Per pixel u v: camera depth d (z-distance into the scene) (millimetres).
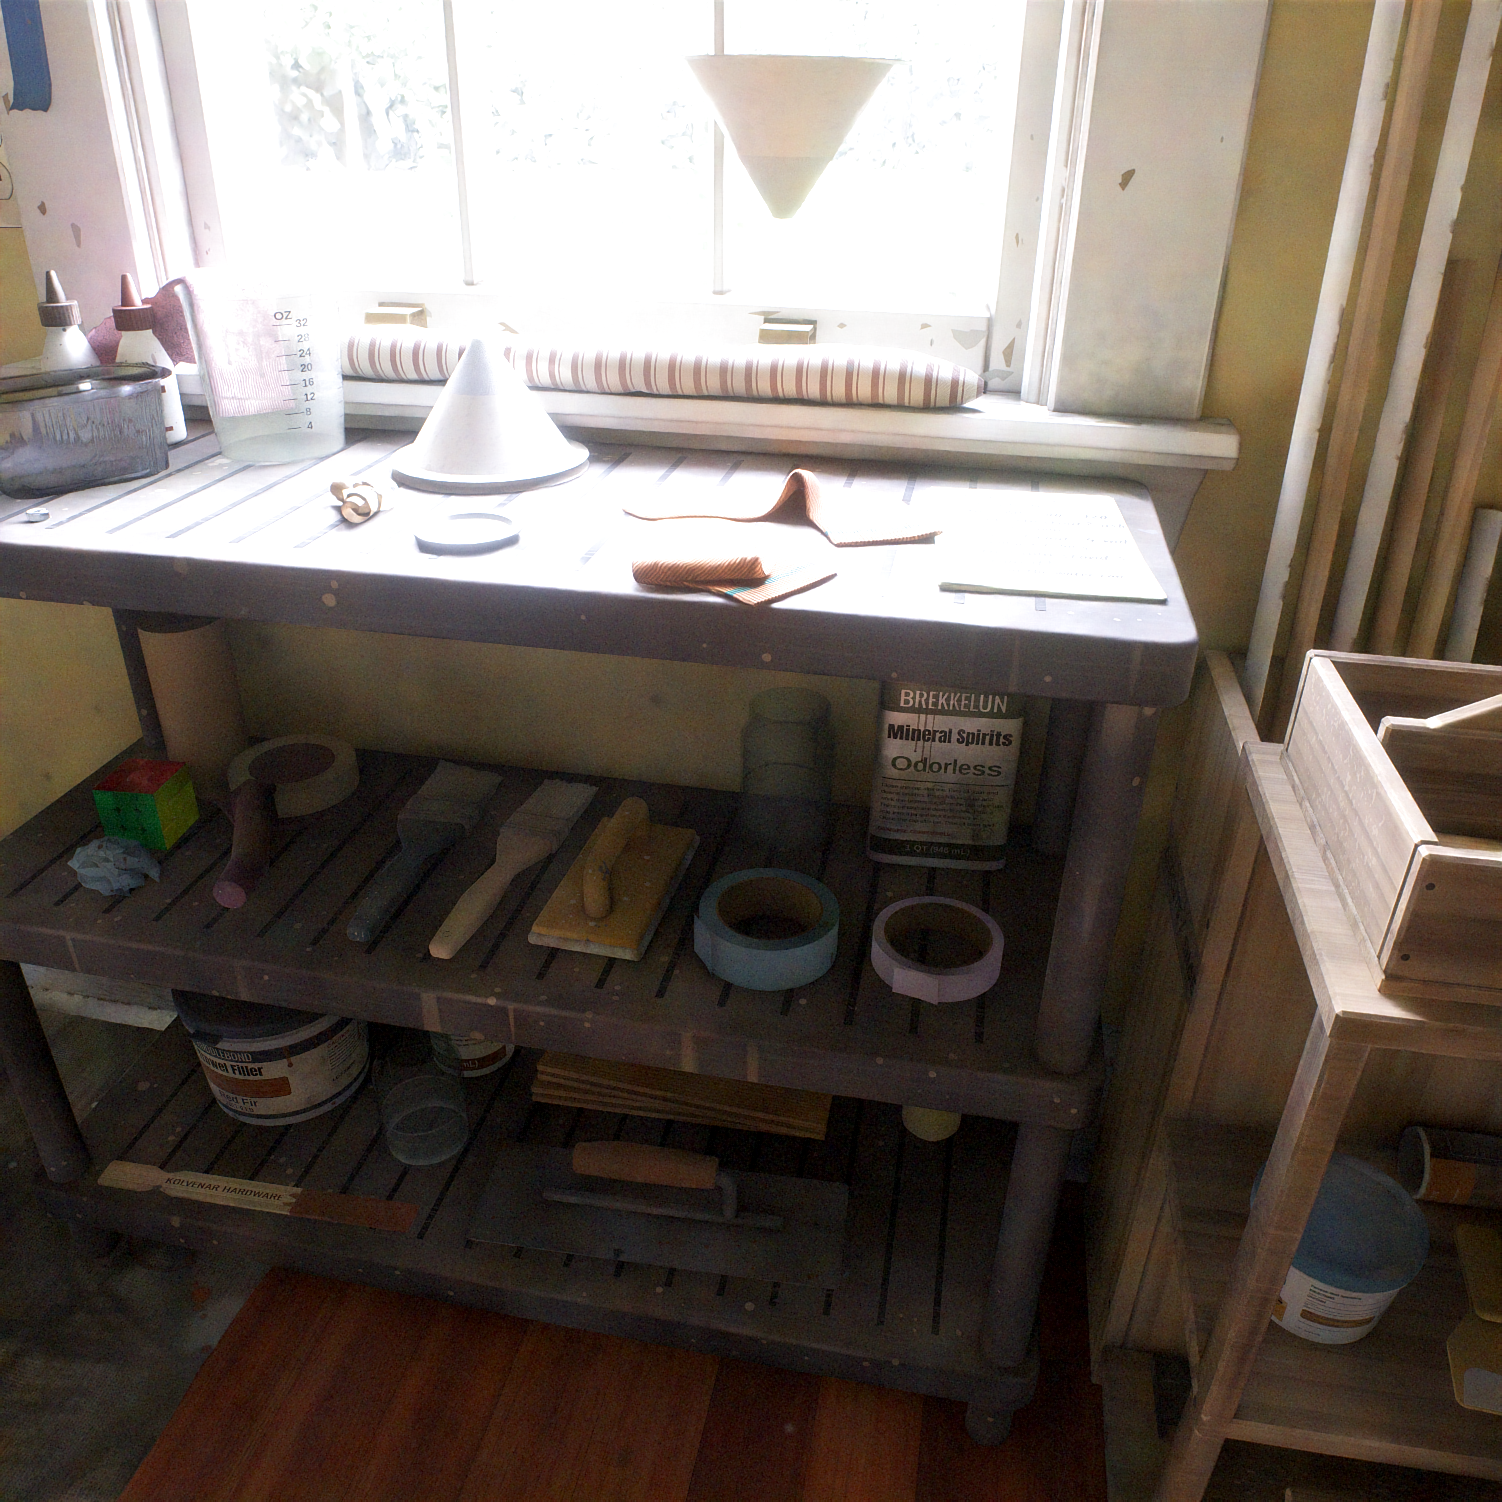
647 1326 983
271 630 1163
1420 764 588
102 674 1231
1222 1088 860
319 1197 1069
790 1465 975
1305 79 788
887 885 975
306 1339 1067
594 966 878
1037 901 958
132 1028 1420
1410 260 826
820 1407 1020
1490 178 793
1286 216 829
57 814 1049
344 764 1072
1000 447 884
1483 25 697
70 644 1221
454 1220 1055
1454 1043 517
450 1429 996
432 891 957
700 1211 1058
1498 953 512
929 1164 1121
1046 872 995
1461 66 716
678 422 921
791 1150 1134
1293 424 893
